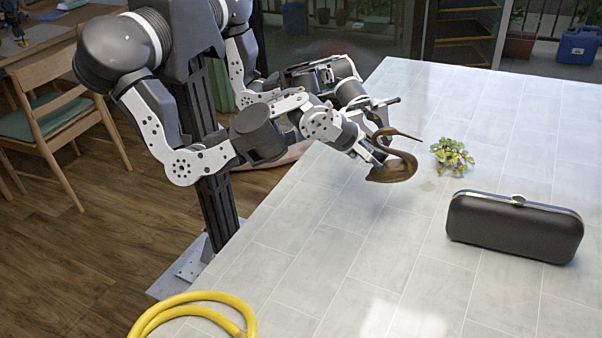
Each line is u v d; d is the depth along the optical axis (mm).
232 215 1113
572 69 3043
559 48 3092
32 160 2637
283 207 900
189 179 685
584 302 669
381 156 782
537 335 632
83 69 678
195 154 673
